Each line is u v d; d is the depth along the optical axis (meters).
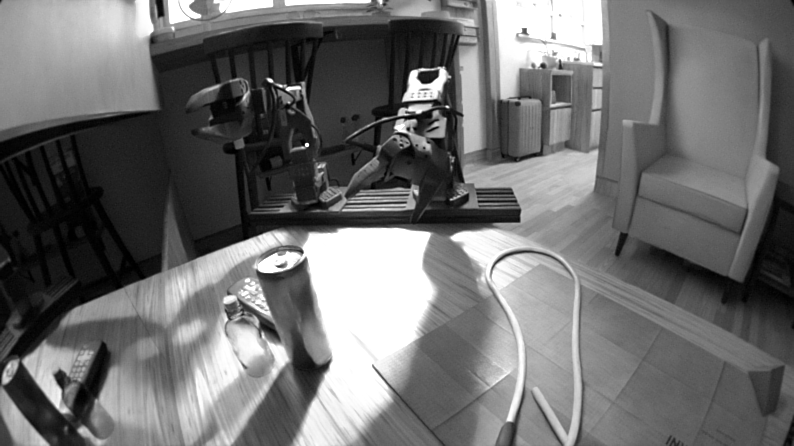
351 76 1.895
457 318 0.402
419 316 0.417
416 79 0.478
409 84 0.470
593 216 1.756
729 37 0.869
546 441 0.239
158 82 1.084
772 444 0.107
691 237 1.005
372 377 0.336
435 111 0.396
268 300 0.303
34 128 0.088
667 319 0.338
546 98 2.643
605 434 0.229
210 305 0.462
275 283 0.288
